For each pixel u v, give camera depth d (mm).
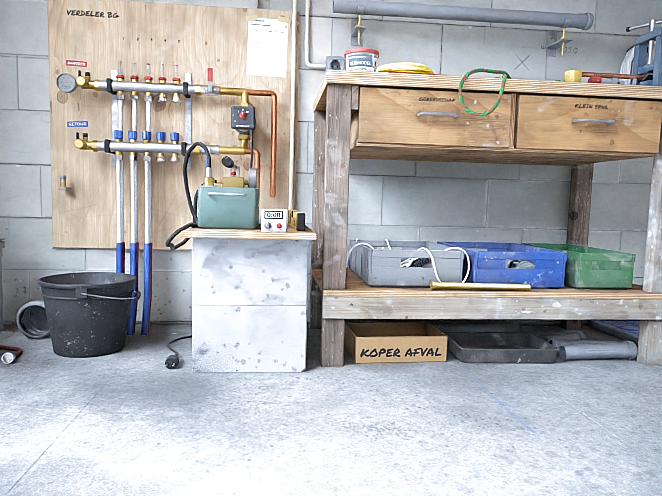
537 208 2263
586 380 1602
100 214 2075
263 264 1564
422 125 1612
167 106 2060
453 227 2237
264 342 1587
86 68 2019
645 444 1179
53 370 1564
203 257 1545
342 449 1117
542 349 1744
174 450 1093
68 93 2021
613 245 2313
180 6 2030
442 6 2030
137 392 1408
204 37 2049
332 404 1361
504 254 1726
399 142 1610
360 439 1166
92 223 2075
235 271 1558
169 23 2032
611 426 1271
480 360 1739
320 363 1678
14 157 2042
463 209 2233
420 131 1613
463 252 1713
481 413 1329
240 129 1943
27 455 1056
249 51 2069
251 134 1937
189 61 2052
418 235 2225
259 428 1208
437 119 1615
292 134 2096
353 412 1313
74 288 1624
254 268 1563
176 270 2143
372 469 1037
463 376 1609
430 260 1875
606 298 1713
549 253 1741
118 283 1693
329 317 1631
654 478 1032
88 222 2074
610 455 1122
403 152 1811
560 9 2191
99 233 2082
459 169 2214
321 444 1137
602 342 1903
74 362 1643
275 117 2042
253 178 1771
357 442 1151
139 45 2029
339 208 1622
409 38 2143
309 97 2127
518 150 1667
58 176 2046
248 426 1217
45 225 2077
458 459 1087
